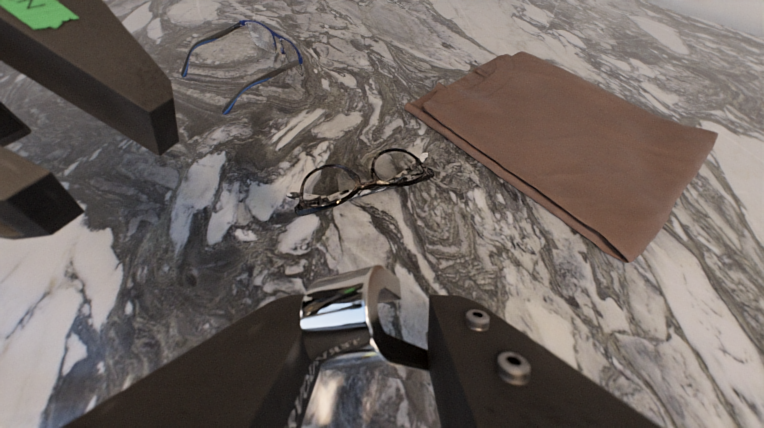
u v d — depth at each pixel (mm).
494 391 50
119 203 251
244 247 229
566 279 220
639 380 183
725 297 215
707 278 224
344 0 512
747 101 362
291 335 67
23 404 168
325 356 68
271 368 56
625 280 221
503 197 265
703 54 429
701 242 242
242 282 213
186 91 346
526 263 227
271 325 71
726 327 203
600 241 236
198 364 57
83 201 251
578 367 186
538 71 368
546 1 531
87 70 80
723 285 221
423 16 482
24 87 343
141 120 89
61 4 83
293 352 63
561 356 189
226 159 284
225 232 237
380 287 73
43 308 199
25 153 282
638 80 384
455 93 335
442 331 69
